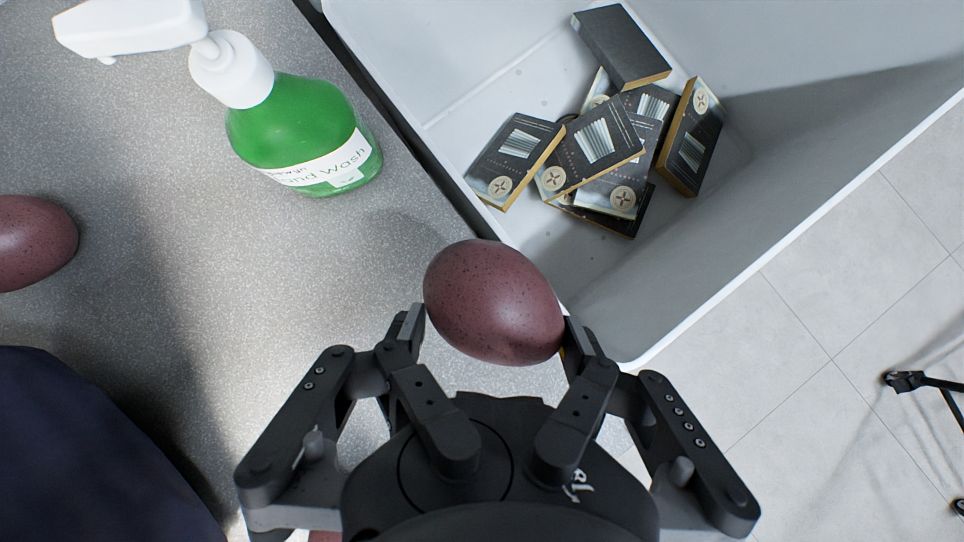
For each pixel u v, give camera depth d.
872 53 0.442
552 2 0.594
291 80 0.189
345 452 0.271
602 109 0.573
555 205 0.627
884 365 1.192
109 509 0.197
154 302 0.276
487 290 0.149
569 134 0.596
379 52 0.447
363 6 0.382
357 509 0.081
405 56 0.481
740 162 0.662
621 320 0.424
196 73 0.155
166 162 0.285
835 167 0.391
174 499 0.225
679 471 0.100
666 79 0.671
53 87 0.288
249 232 0.282
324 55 0.295
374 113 0.292
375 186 0.287
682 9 0.599
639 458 1.150
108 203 0.281
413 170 0.289
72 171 0.283
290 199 0.285
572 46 0.672
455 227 0.286
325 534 0.221
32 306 0.274
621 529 0.062
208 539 0.231
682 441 0.108
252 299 0.278
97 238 0.279
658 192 0.654
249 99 0.165
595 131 0.574
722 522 0.090
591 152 0.574
